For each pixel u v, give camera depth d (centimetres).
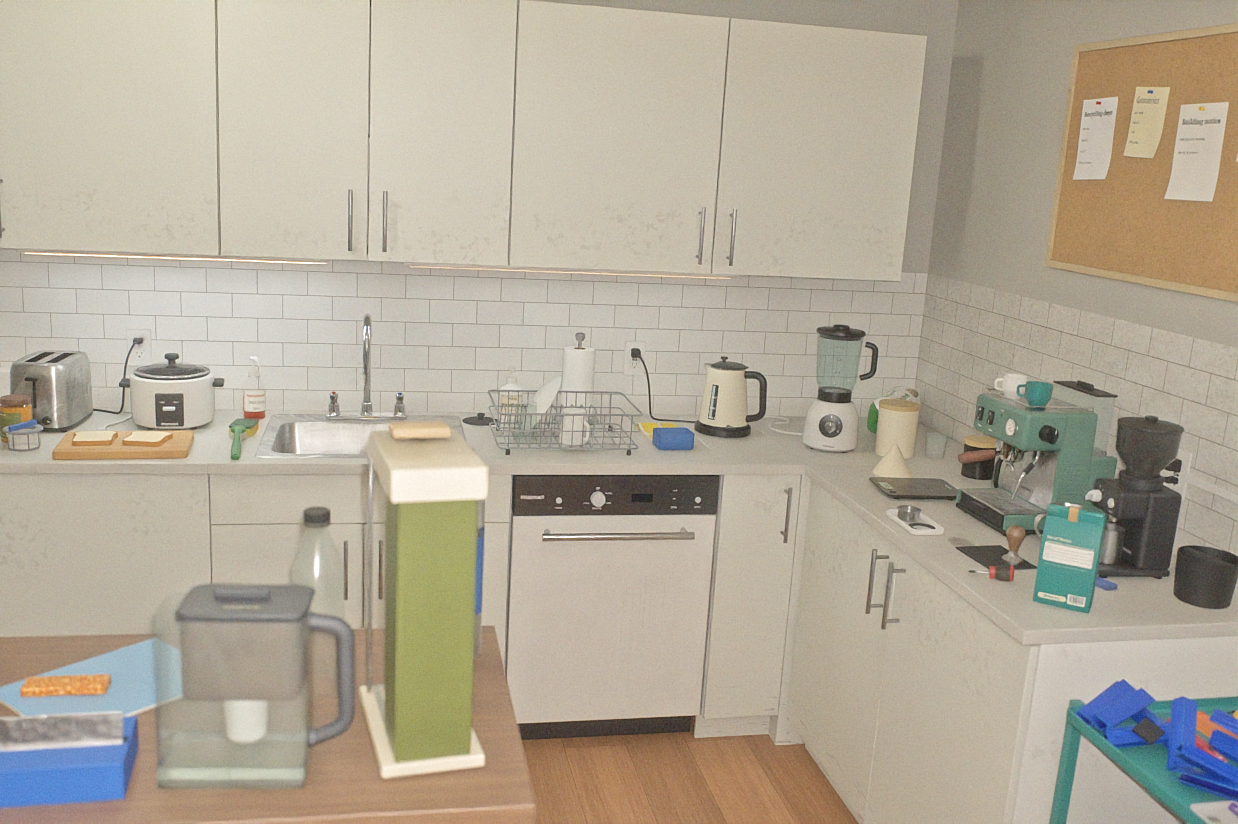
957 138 369.8
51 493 288.8
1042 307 321.1
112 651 180.3
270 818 139.6
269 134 305.8
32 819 135.9
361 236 316.8
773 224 340.1
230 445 311.3
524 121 318.6
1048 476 272.9
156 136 300.2
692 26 321.8
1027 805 224.8
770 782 328.1
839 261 347.0
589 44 317.3
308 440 342.1
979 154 355.9
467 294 359.4
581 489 317.9
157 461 292.0
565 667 330.2
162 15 293.7
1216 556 238.9
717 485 326.0
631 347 373.7
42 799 138.8
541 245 327.6
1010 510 273.1
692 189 332.7
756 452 338.1
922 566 260.4
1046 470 273.7
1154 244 272.4
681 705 340.8
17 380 308.2
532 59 315.1
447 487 142.8
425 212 318.8
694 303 375.1
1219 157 250.9
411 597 145.2
